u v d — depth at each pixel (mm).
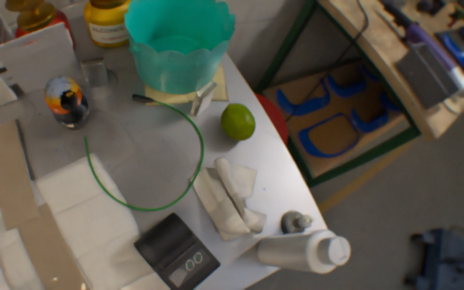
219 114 447
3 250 320
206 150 416
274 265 301
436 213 1283
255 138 431
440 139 1586
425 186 1375
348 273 1119
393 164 1436
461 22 915
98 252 336
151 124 429
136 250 342
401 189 1355
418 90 519
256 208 379
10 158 374
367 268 1128
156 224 361
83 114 382
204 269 305
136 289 318
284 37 1080
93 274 322
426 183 1386
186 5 448
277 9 872
